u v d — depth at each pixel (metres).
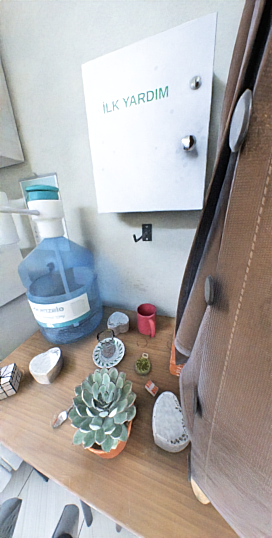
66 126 0.501
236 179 0.056
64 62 0.432
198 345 0.127
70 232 0.659
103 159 0.383
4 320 0.556
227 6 0.301
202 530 0.193
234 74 0.109
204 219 0.137
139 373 0.409
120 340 0.530
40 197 0.409
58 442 0.284
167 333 0.551
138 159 0.358
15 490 0.574
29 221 0.713
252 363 0.071
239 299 0.073
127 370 0.425
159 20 0.341
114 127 0.348
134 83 0.305
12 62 0.476
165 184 0.361
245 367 0.074
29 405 0.345
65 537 0.073
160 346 0.499
